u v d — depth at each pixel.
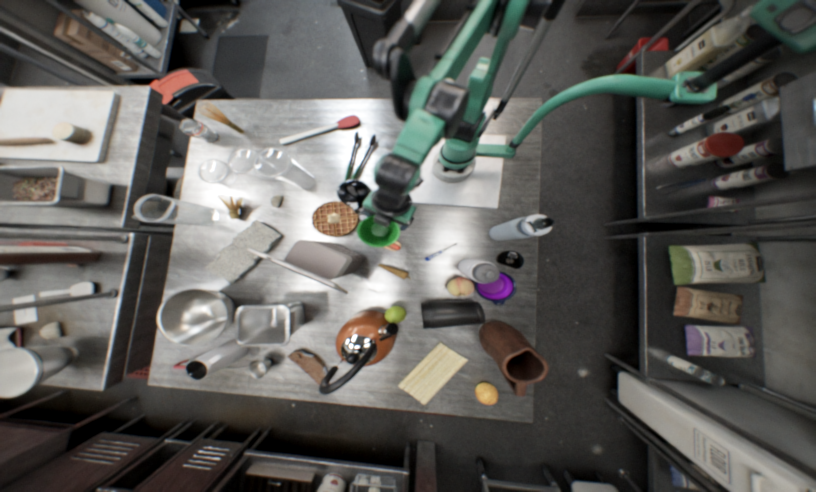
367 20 1.221
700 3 1.263
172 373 0.603
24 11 1.143
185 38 1.729
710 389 1.062
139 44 1.333
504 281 0.556
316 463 1.184
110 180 0.627
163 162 0.817
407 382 0.547
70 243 0.618
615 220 1.377
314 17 1.665
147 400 1.481
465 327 0.561
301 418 1.400
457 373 0.552
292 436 1.393
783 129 0.688
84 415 1.502
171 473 1.086
